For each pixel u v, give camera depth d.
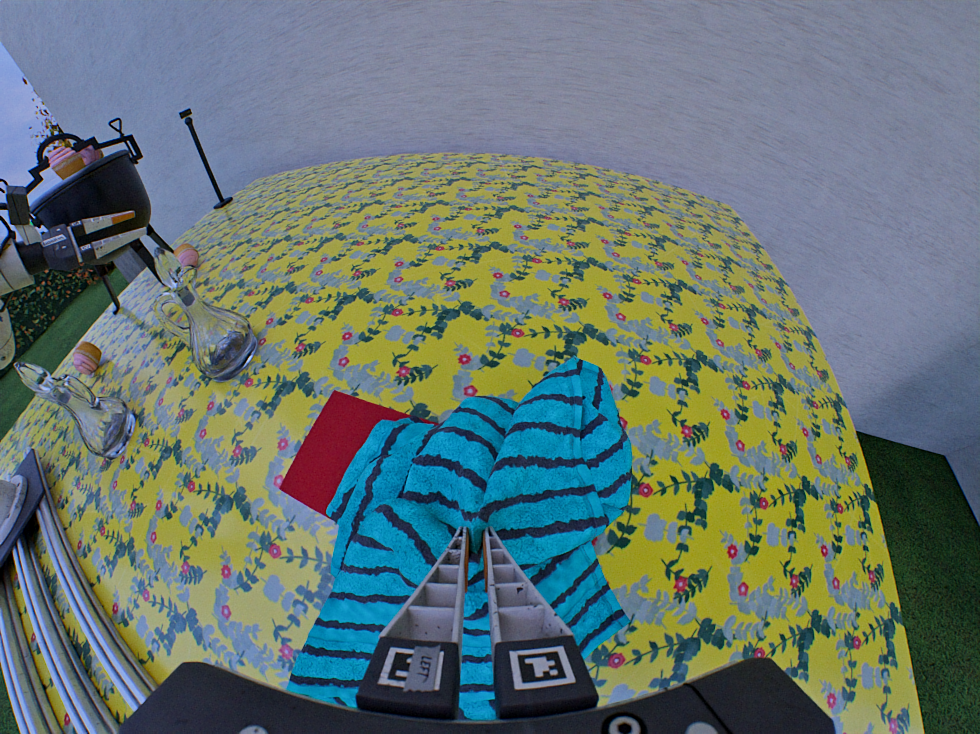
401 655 0.053
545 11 0.394
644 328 0.311
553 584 0.154
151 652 0.111
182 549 0.176
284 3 0.398
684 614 0.148
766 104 0.362
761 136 0.428
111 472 0.211
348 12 0.440
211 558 0.176
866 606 0.099
